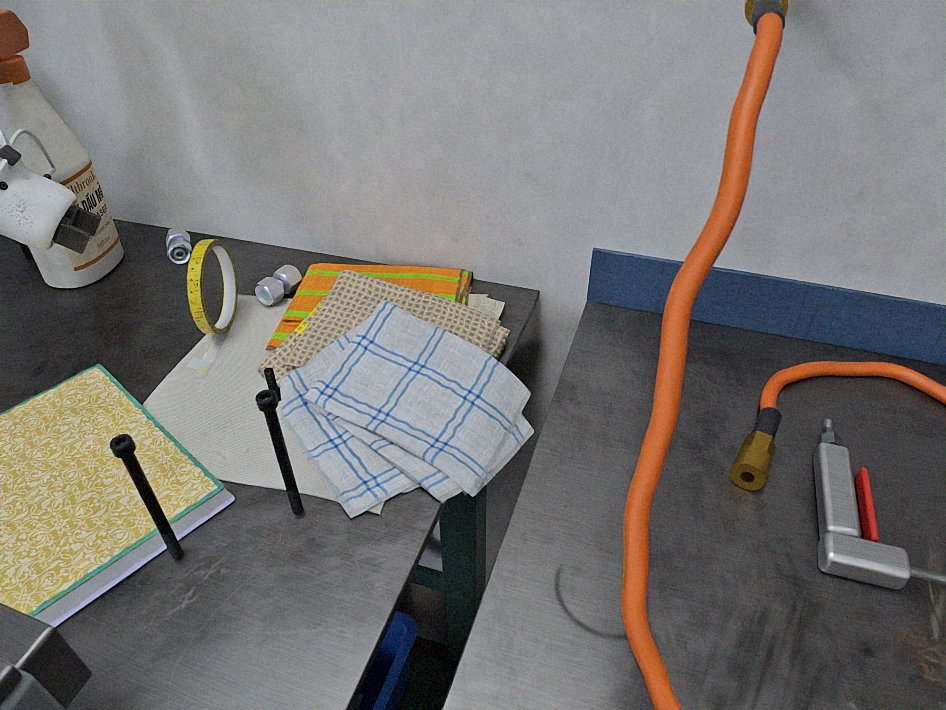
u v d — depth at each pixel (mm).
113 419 539
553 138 584
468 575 886
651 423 333
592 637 391
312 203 716
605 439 519
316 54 608
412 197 670
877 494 470
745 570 424
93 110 736
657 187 580
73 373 591
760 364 588
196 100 683
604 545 442
